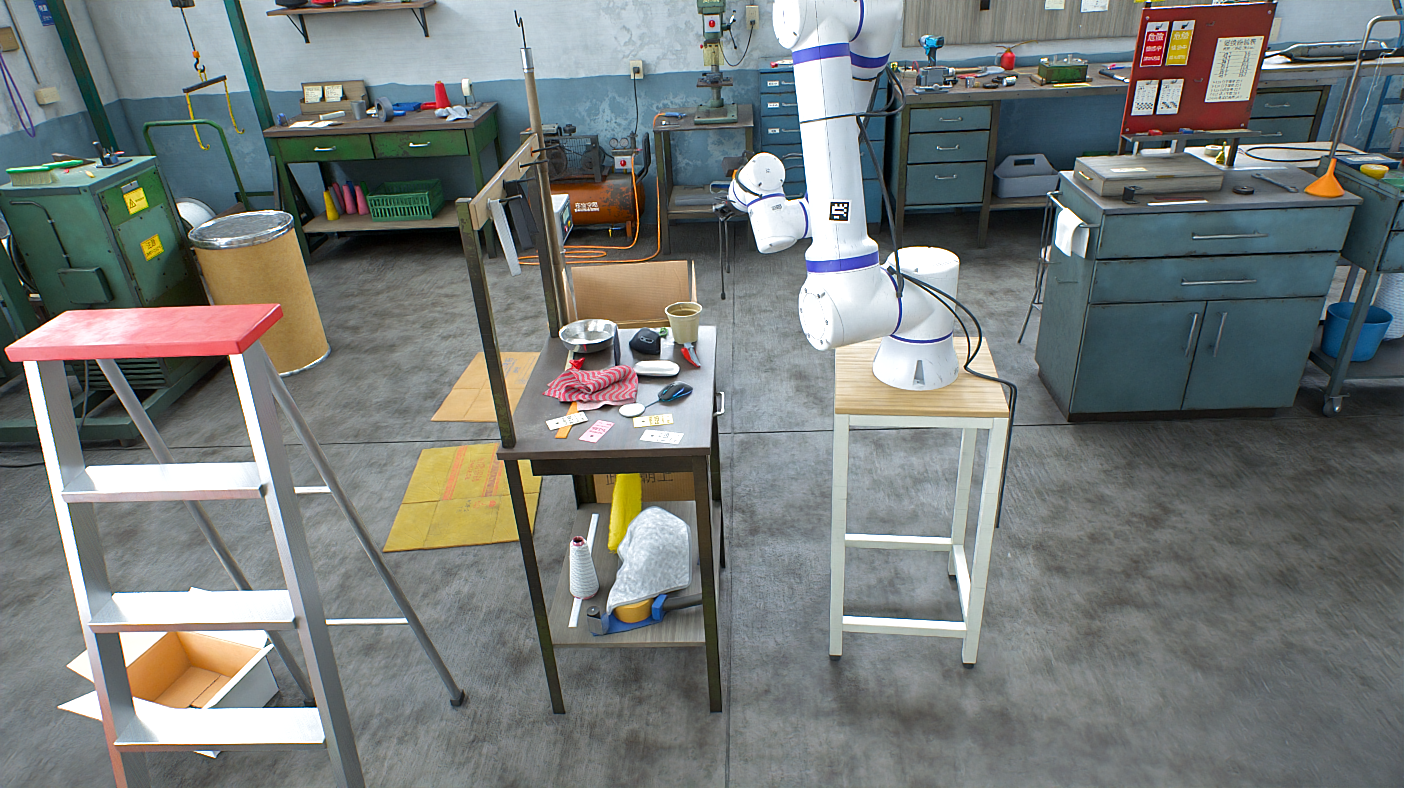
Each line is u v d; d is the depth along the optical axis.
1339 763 2.002
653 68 5.209
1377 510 2.781
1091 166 3.059
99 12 5.151
